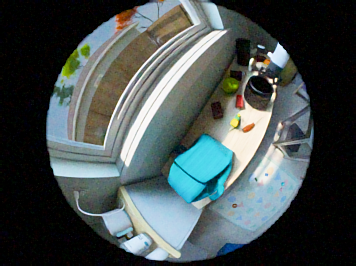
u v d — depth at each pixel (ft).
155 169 1.570
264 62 0.686
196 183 0.793
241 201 1.783
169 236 0.483
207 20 0.474
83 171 0.455
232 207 1.832
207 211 2.315
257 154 2.037
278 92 1.664
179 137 1.534
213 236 1.490
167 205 1.107
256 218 0.995
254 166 1.990
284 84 1.287
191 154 0.914
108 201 0.884
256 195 1.536
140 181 1.402
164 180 1.785
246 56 0.832
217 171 0.747
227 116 1.205
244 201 1.714
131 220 0.624
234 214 1.667
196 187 0.787
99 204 0.687
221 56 0.997
